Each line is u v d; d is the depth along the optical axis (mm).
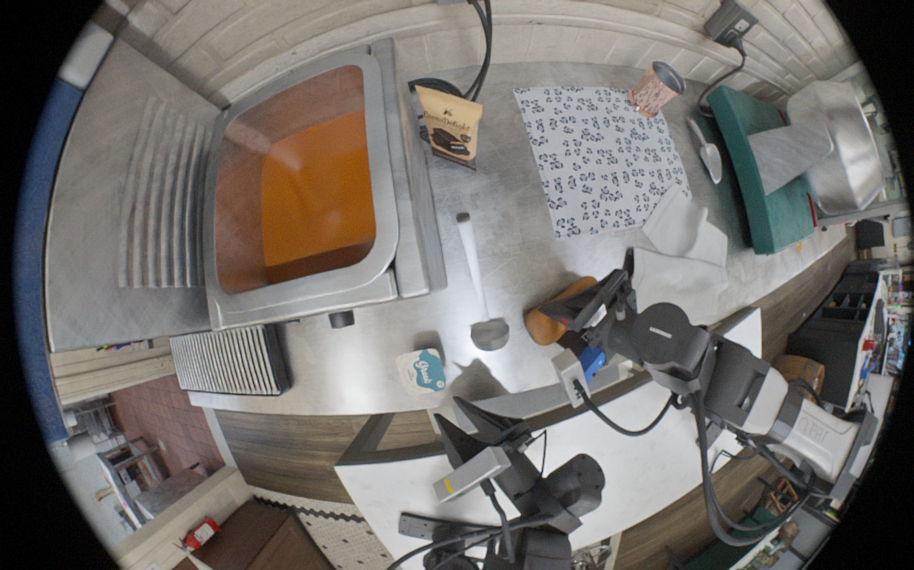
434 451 398
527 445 300
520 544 188
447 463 378
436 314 413
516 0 269
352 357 413
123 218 123
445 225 417
